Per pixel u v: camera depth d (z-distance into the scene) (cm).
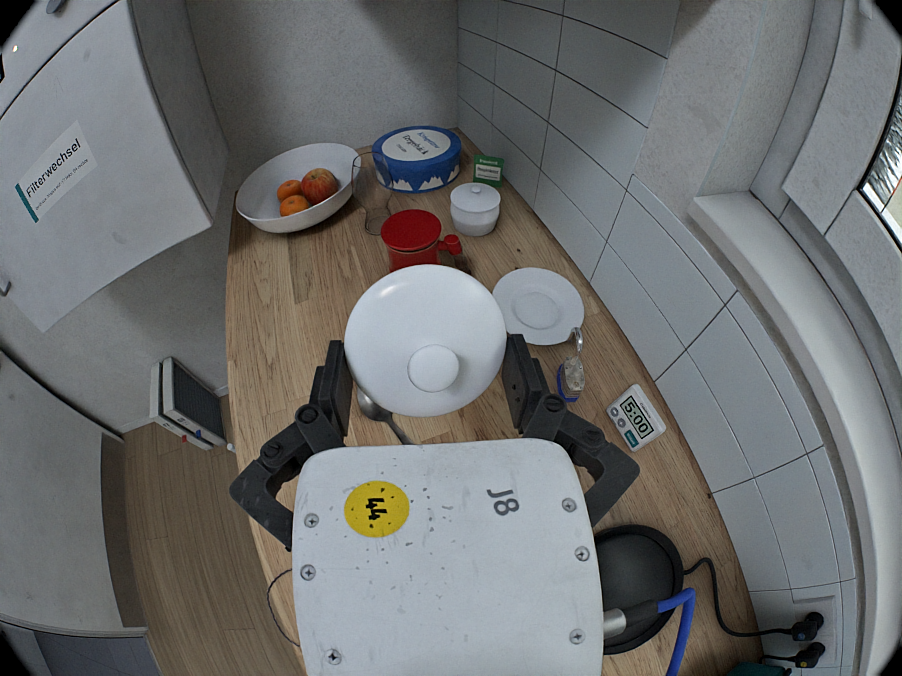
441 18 59.3
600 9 28.3
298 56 55.8
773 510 28.3
